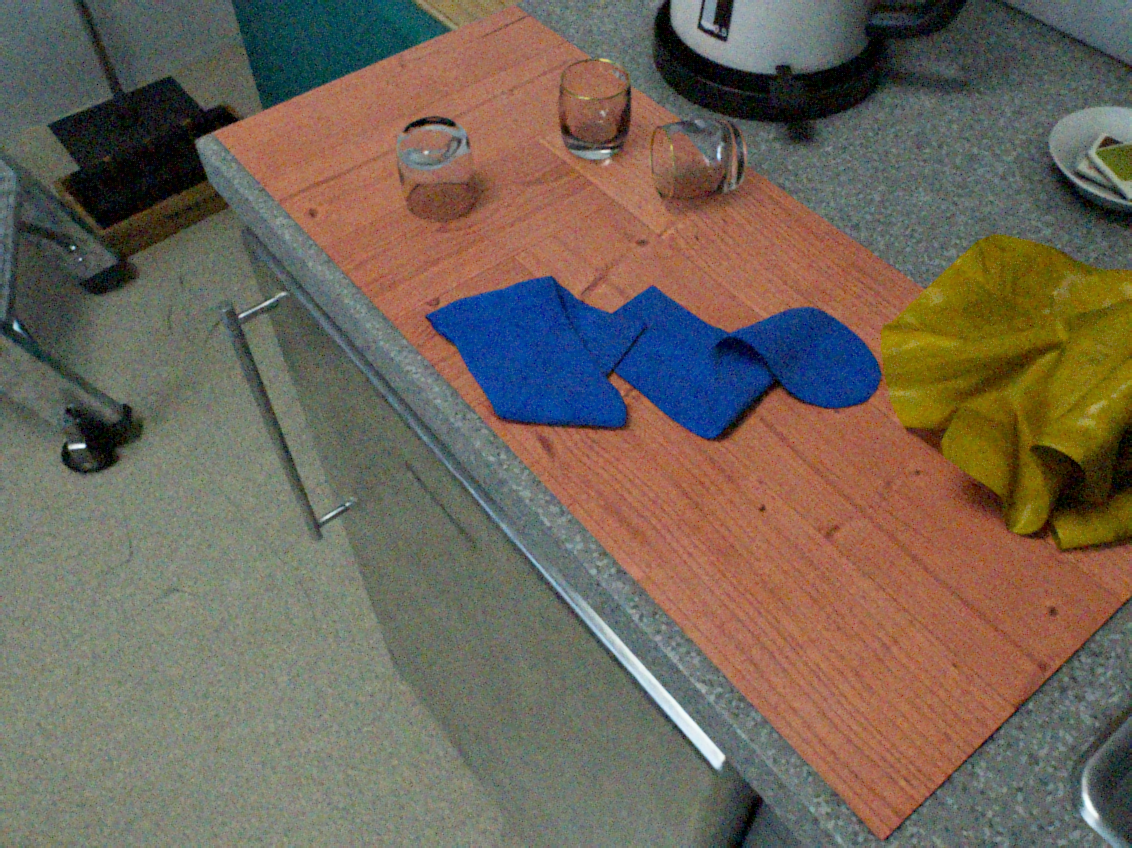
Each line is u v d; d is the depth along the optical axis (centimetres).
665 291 63.0
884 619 49.1
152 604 151.5
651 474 54.5
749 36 70.6
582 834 90.2
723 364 58.0
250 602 151.6
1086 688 47.1
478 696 97.0
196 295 191.8
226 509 161.9
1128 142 69.4
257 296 191.4
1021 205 68.2
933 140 72.6
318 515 161.0
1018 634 48.5
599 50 80.1
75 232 180.5
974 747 45.1
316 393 84.8
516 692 81.5
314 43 148.3
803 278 63.6
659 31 78.0
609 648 56.1
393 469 75.9
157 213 196.9
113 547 157.7
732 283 63.4
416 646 112.8
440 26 121.1
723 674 47.7
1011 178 69.9
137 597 152.3
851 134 73.2
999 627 48.7
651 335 60.4
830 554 51.3
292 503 162.5
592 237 66.1
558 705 72.0
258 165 71.1
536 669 71.8
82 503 162.8
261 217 68.9
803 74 72.3
